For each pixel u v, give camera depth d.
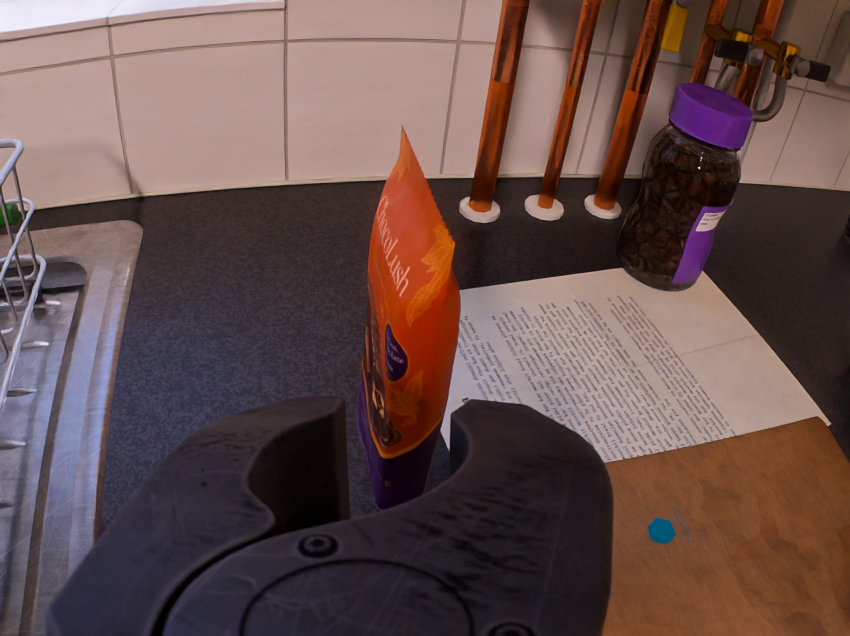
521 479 0.091
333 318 0.429
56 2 0.442
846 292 0.541
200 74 0.462
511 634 0.056
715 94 0.421
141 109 0.466
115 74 0.437
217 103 0.484
